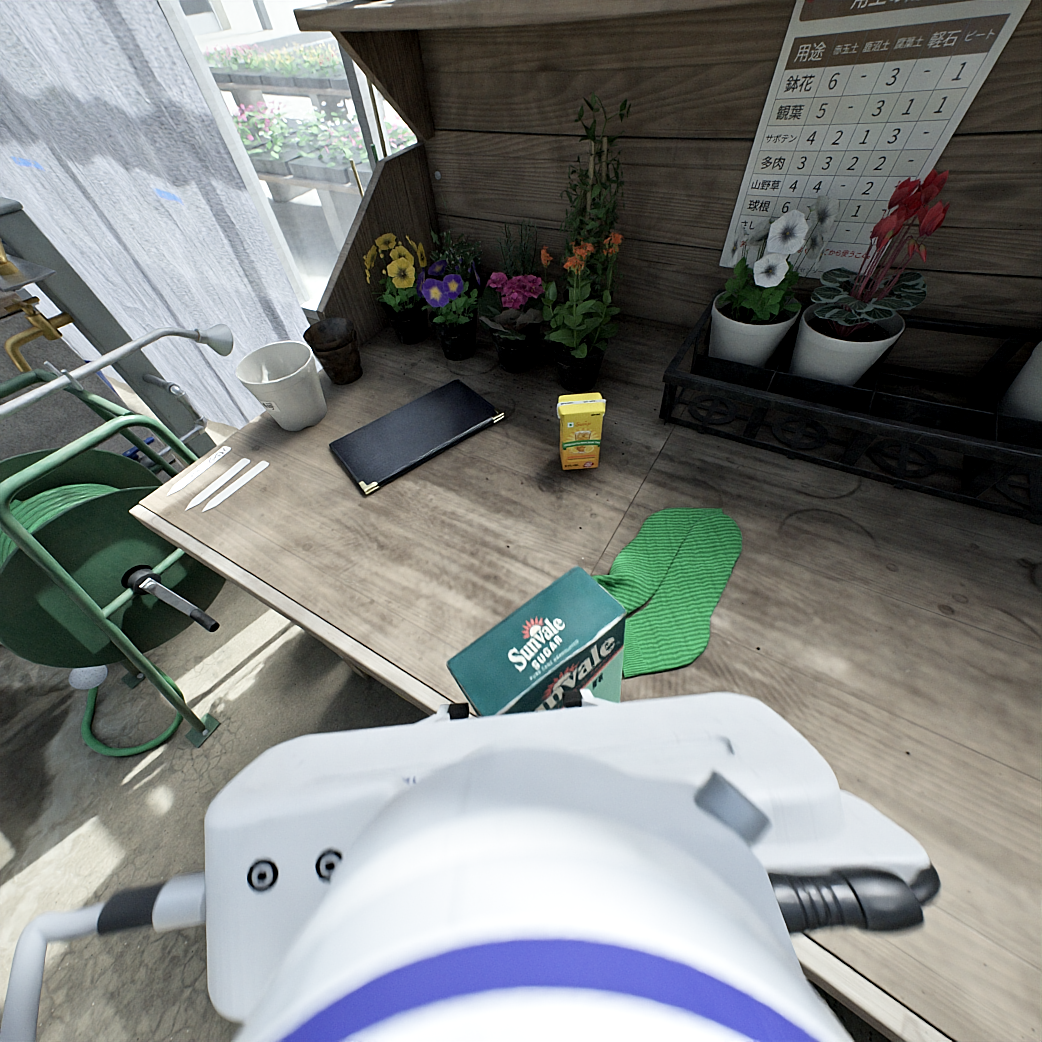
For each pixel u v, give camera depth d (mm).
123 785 1220
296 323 1156
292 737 1250
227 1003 127
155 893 135
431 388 833
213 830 130
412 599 564
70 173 1241
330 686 1327
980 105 551
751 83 622
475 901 58
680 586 535
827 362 659
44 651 914
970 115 558
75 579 908
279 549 631
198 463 761
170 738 1281
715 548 561
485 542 607
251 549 636
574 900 58
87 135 1083
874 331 669
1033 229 594
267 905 126
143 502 714
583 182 682
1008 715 436
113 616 993
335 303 858
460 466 700
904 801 401
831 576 534
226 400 1819
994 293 646
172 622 1111
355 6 629
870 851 122
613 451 691
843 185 640
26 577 846
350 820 127
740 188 695
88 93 969
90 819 1181
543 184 837
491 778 90
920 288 609
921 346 721
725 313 734
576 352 717
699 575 540
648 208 777
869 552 549
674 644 491
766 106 626
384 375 873
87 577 924
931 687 454
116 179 1144
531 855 65
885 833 128
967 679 456
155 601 1057
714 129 668
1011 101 541
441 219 997
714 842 76
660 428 714
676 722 172
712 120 663
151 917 133
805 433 674
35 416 1370
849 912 109
